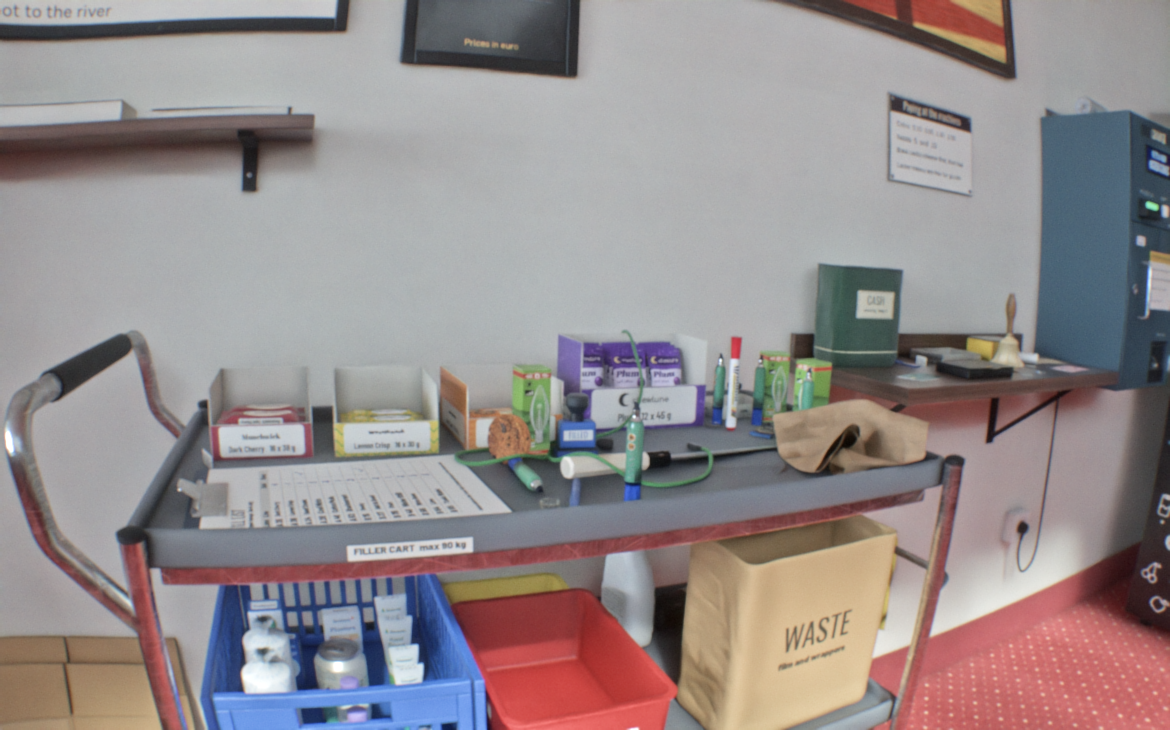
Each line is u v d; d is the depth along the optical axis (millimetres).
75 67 892
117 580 1032
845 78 1398
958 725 1532
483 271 1194
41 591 978
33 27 844
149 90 948
